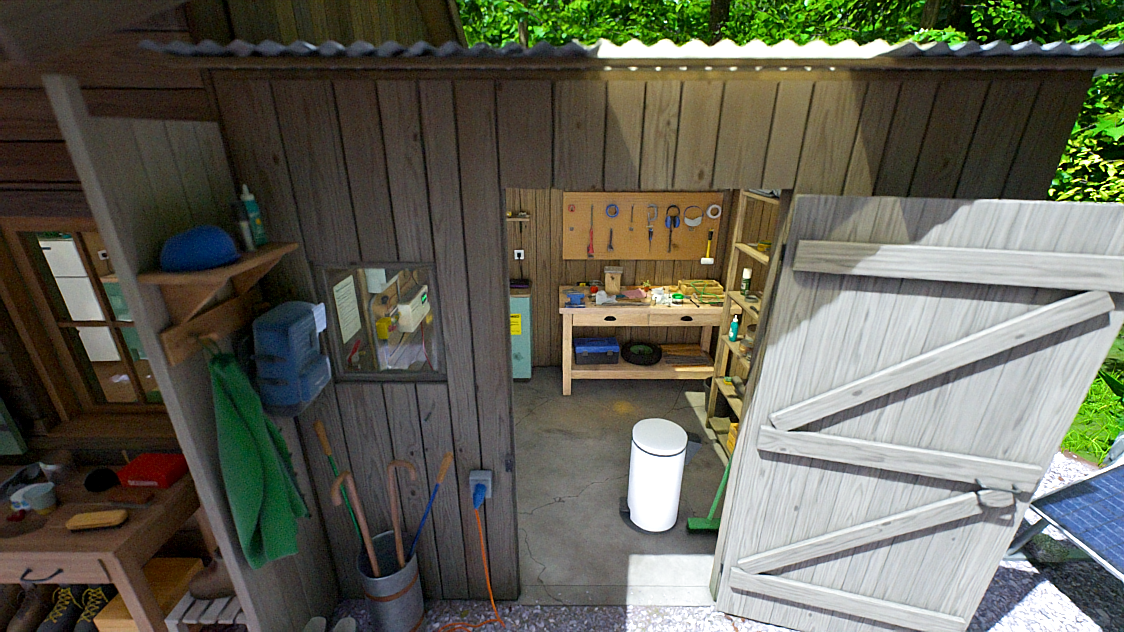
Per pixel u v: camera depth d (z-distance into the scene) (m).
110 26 0.789
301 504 1.561
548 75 1.361
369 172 1.463
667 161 1.448
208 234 1.175
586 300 3.833
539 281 4.210
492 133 1.418
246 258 1.284
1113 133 3.062
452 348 1.700
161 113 1.400
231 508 1.420
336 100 1.385
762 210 3.346
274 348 1.437
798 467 1.791
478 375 1.742
